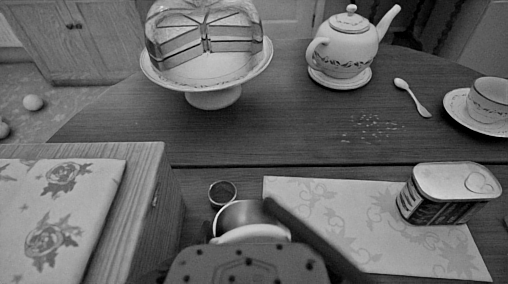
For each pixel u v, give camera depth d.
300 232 0.102
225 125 0.579
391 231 0.413
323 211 0.438
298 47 0.780
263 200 0.109
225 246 0.198
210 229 0.263
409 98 0.617
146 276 0.204
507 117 0.513
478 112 0.529
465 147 0.518
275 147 0.534
